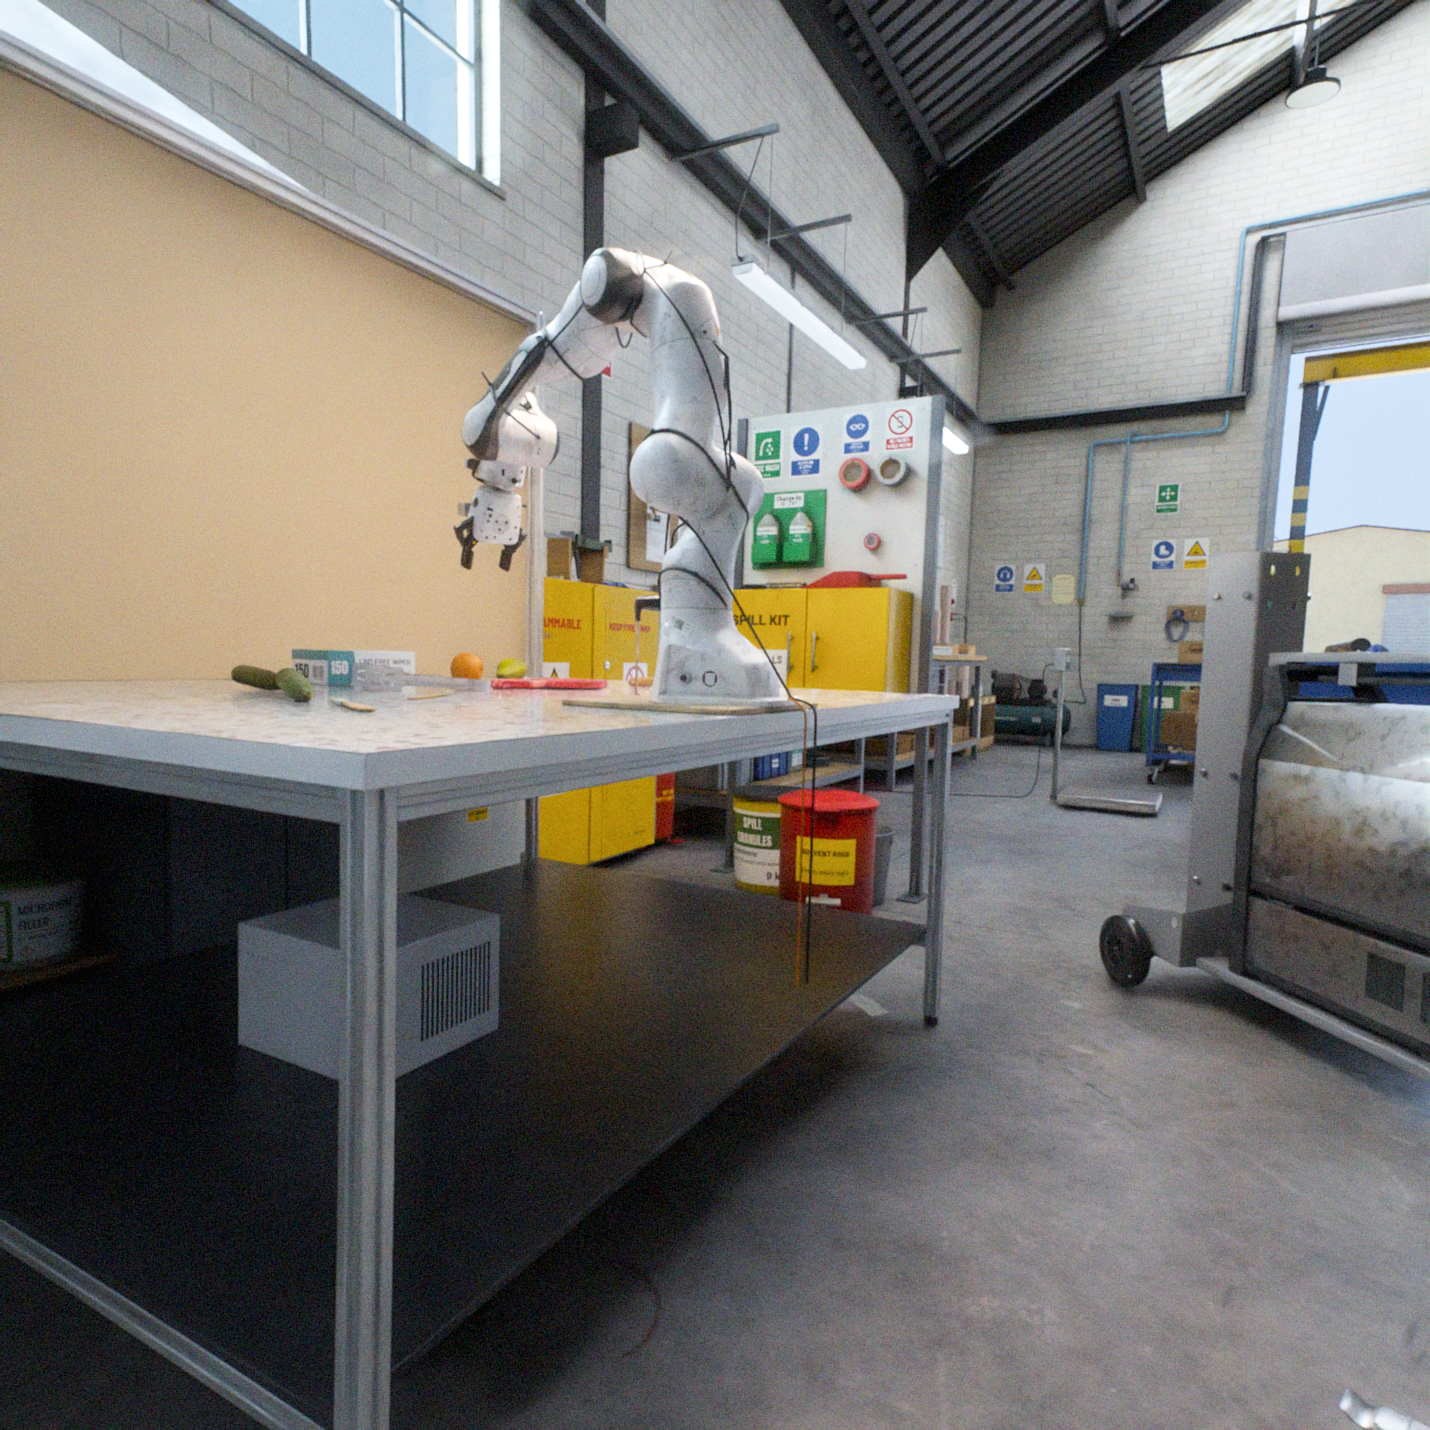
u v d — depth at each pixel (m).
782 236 5.325
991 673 9.822
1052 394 9.699
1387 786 1.844
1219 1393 1.136
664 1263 1.324
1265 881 2.144
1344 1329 1.255
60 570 1.704
